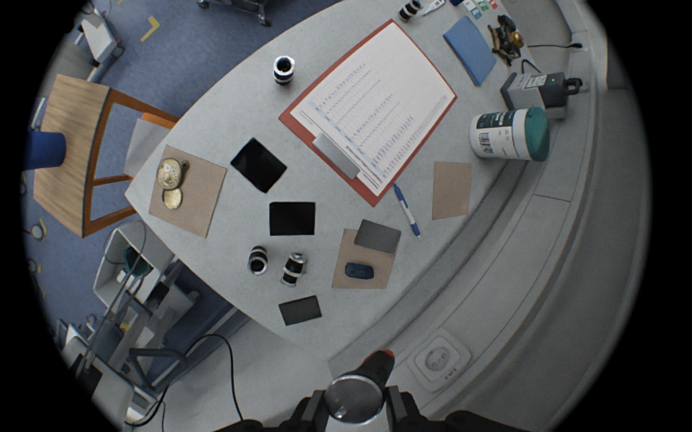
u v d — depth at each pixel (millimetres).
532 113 276
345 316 423
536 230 276
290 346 584
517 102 438
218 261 337
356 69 346
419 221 434
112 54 668
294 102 329
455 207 455
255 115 319
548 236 249
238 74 299
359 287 416
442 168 428
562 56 554
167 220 299
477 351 220
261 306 370
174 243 310
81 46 550
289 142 341
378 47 349
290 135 340
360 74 349
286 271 346
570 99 348
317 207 371
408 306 425
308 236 374
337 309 415
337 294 408
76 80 223
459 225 471
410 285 457
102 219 402
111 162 880
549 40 678
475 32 395
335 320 418
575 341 133
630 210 134
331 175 369
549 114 364
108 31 546
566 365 120
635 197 127
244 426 52
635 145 141
